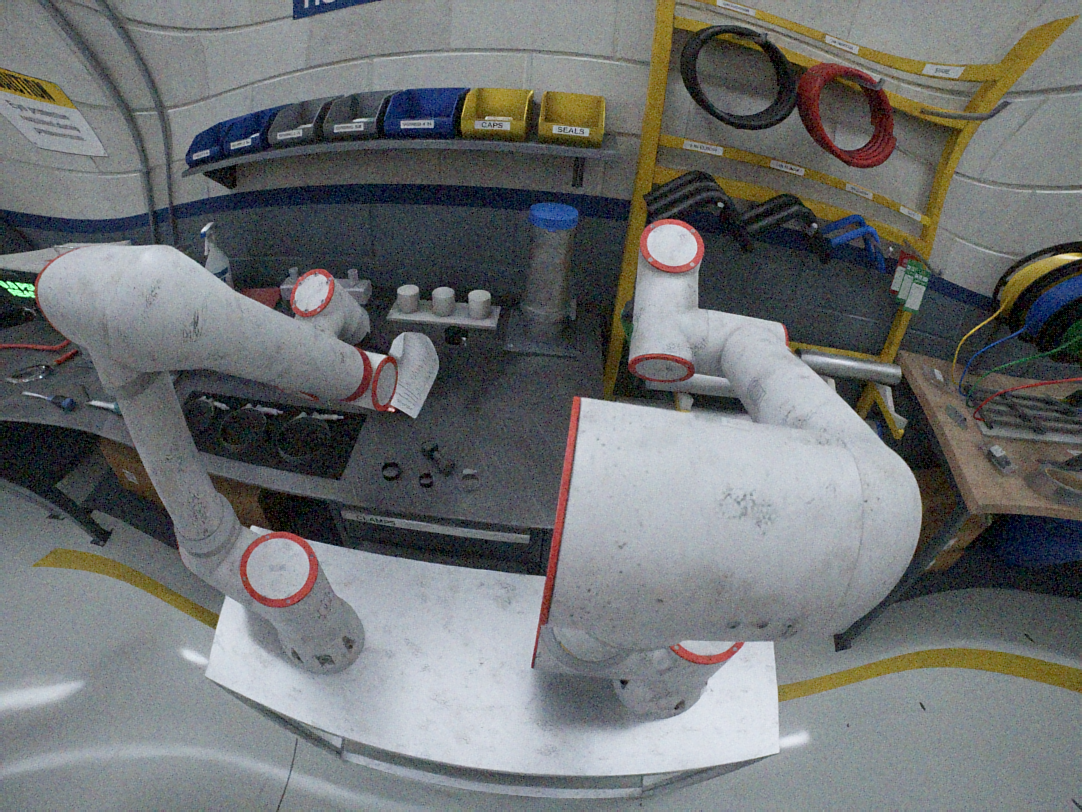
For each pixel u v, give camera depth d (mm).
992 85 869
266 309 455
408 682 665
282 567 571
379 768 1049
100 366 345
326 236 1400
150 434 426
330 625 618
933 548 1117
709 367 594
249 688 581
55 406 942
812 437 234
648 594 202
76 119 1095
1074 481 947
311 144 1047
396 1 948
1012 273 1205
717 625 207
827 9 847
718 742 594
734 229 1060
